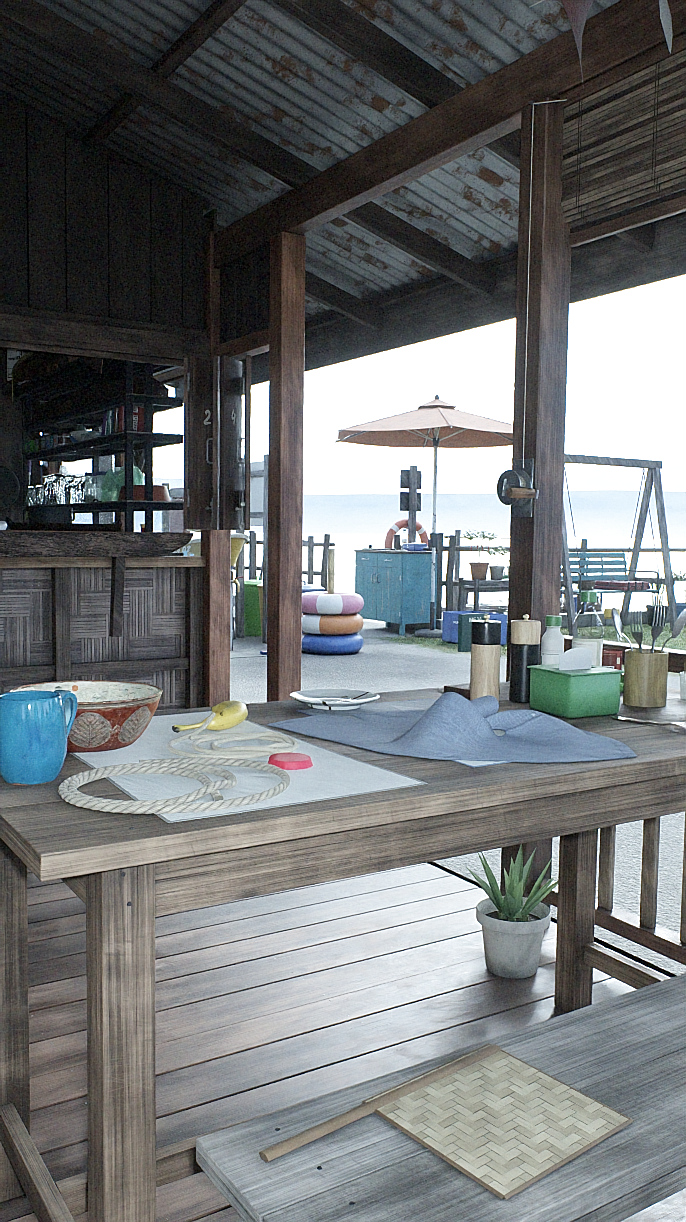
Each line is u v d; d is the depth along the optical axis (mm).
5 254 3865
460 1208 934
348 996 2332
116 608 4144
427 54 2995
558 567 2676
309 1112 1085
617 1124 1065
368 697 1876
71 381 5007
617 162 2387
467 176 3591
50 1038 2123
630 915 2475
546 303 2583
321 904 2906
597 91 2431
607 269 3654
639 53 2309
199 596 4397
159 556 4254
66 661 4111
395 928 2737
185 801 1164
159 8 3110
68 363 4740
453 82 2978
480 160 3451
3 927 1566
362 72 3158
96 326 3998
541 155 2557
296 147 3713
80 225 4007
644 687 1902
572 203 2514
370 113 3363
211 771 1319
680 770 1482
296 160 3645
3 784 1260
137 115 3784
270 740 1541
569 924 2248
